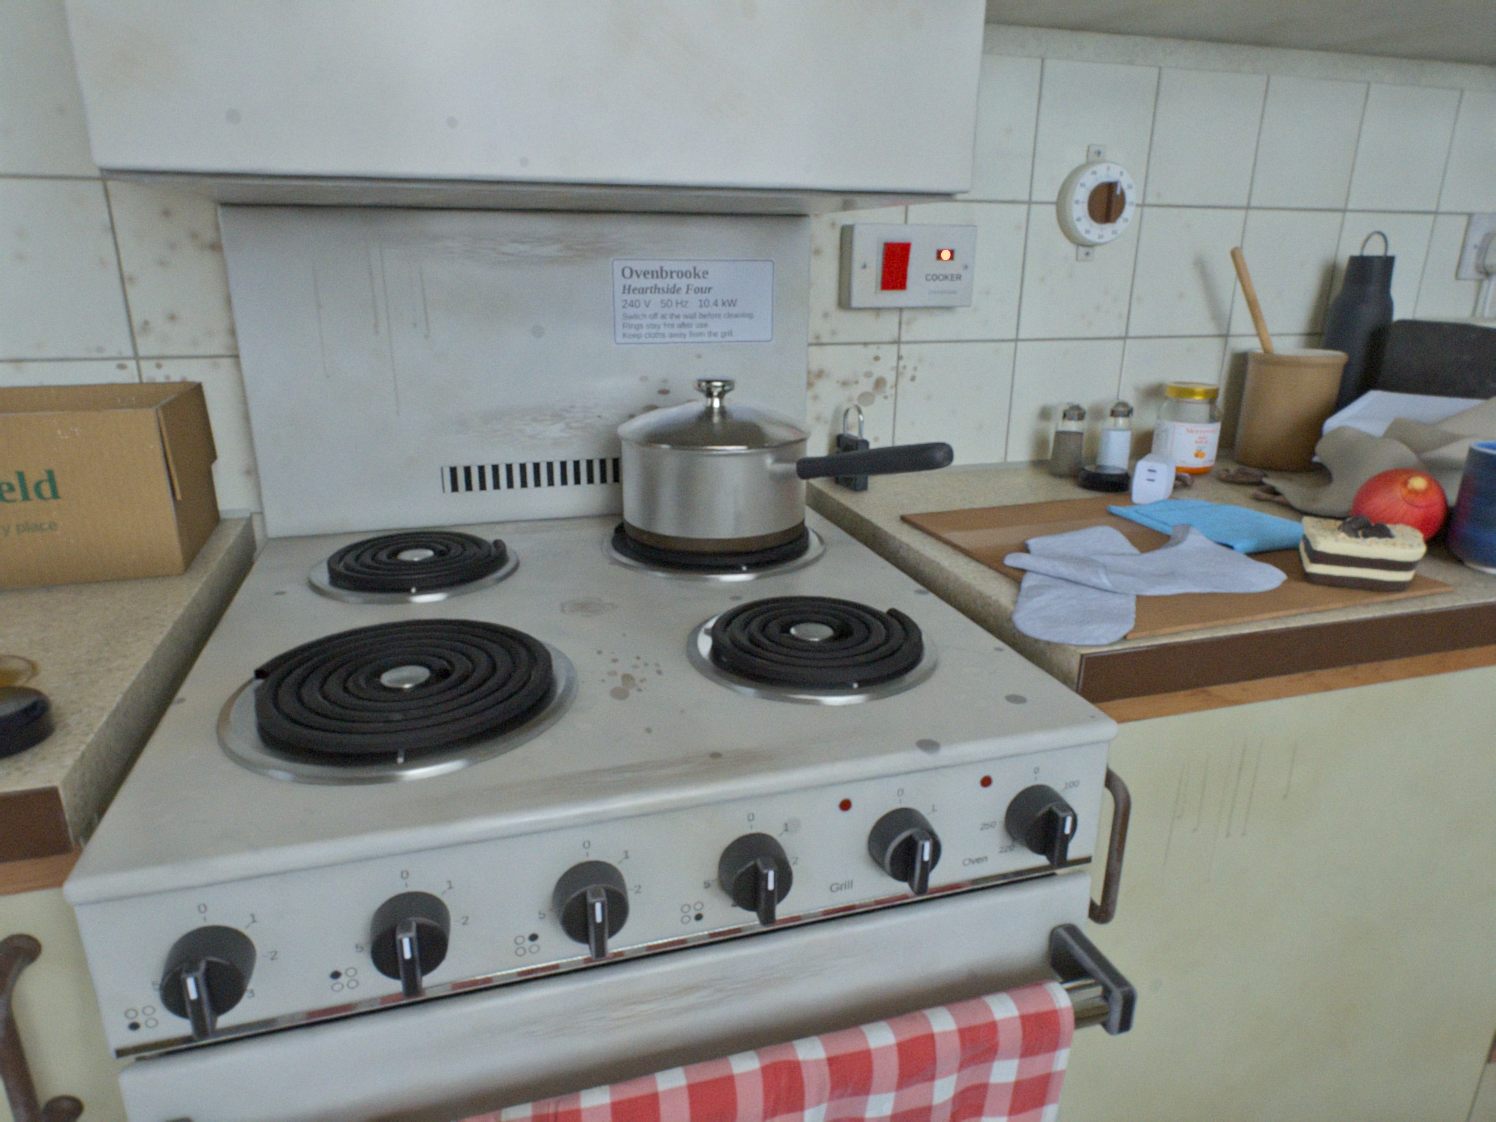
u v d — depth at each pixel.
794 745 0.537
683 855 0.510
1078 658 0.636
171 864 0.429
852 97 0.627
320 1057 0.475
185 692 0.595
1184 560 0.794
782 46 0.605
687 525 0.812
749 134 0.615
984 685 0.613
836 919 0.559
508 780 0.499
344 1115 0.489
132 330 0.870
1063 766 0.571
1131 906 0.759
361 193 0.659
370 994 0.480
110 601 0.709
